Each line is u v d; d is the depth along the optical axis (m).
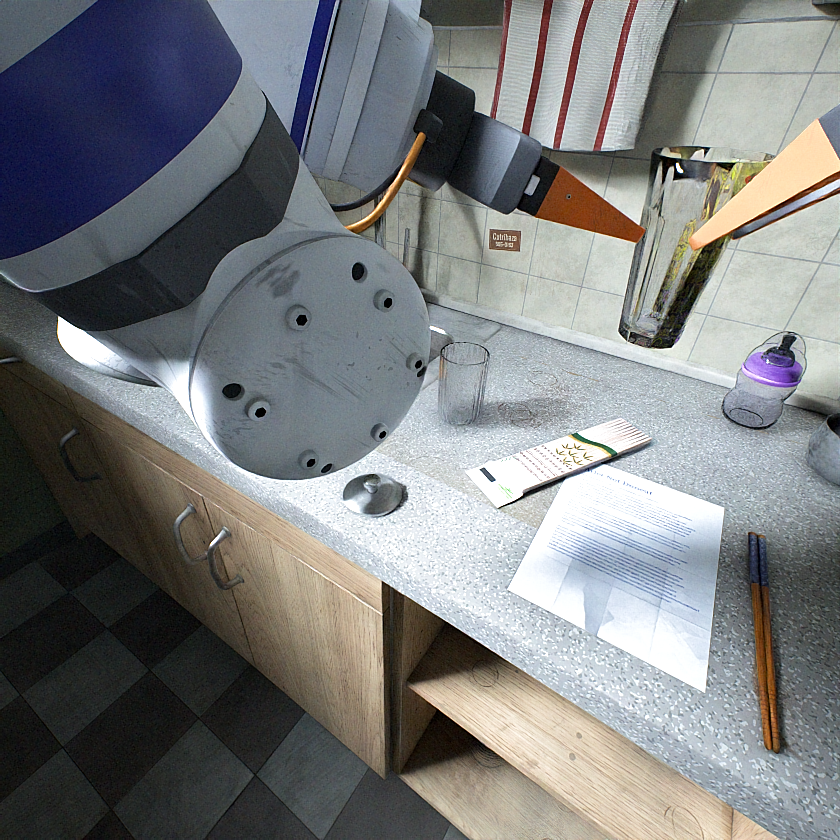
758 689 0.392
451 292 1.002
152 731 1.153
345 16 0.239
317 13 0.234
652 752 0.385
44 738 1.140
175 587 1.192
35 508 1.485
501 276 0.921
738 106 0.630
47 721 1.168
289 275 0.147
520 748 0.691
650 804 0.648
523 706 0.736
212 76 0.125
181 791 1.064
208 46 0.125
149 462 0.861
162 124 0.116
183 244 0.129
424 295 1.019
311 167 0.290
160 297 0.134
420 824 1.029
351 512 0.528
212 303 0.141
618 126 0.655
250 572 0.840
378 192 0.252
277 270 0.146
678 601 0.453
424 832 1.019
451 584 0.458
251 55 0.235
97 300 0.136
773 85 0.605
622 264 0.792
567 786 0.659
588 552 0.494
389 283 0.169
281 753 1.122
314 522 0.528
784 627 0.437
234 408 0.154
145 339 0.149
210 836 1.006
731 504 0.560
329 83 0.246
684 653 0.412
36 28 0.097
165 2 0.114
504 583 0.461
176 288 0.133
